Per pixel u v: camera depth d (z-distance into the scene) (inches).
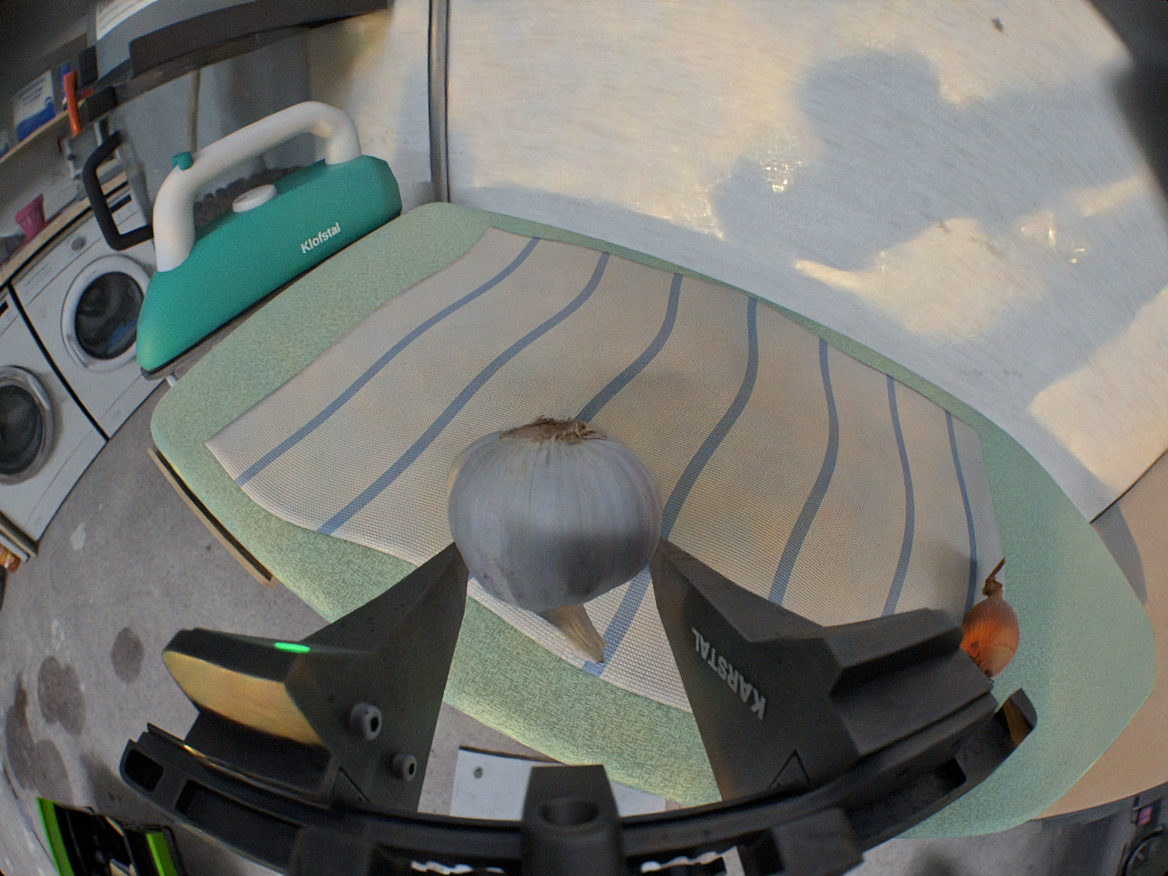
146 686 24.51
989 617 5.19
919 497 8.27
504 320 10.28
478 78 14.78
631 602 6.41
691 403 9.20
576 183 17.30
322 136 11.09
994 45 5.21
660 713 5.38
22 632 17.88
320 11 9.47
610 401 8.97
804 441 8.91
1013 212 9.08
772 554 7.13
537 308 10.71
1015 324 11.71
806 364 10.66
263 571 21.25
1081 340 9.75
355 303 10.34
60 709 15.93
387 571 6.26
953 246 11.57
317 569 6.05
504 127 16.35
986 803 3.62
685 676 3.73
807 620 2.84
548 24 12.04
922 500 8.22
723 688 2.99
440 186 19.00
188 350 9.24
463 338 9.74
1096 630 5.66
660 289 11.90
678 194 15.87
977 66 6.29
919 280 13.31
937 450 9.34
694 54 11.30
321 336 9.44
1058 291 9.50
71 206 21.99
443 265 11.73
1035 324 11.05
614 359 9.79
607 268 12.30
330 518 6.59
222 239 8.93
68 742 13.94
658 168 15.38
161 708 23.83
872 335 16.05
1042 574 7.02
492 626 5.97
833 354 11.15
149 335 8.00
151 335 8.04
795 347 11.06
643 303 11.35
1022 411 13.67
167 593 31.88
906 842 22.61
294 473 7.02
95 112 5.29
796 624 2.81
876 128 10.31
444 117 16.41
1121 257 6.31
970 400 15.15
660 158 15.03
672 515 7.46
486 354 9.47
